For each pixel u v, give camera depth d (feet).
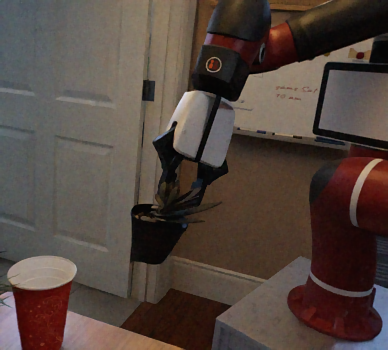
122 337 1.753
